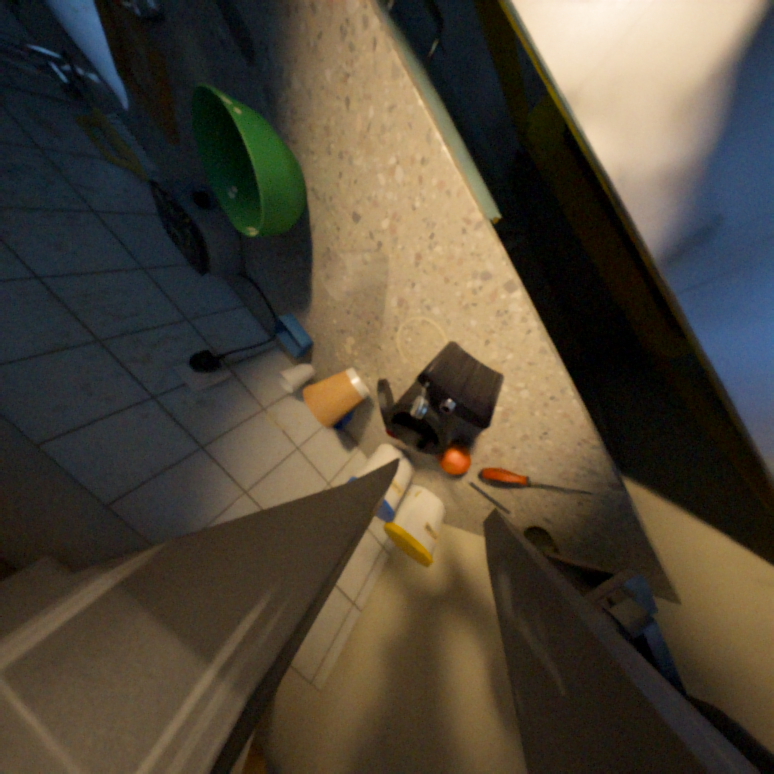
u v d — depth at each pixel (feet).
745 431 0.653
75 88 1.399
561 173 1.735
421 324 0.922
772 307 0.512
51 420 1.109
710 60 0.410
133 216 1.593
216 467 1.463
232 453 1.542
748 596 0.867
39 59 1.323
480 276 0.686
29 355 1.126
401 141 0.616
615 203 0.612
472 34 2.009
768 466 0.661
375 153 0.672
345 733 1.239
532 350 0.715
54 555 1.028
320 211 0.911
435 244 0.713
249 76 0.774
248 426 1.654
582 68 0.491
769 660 0.748
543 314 2.613
